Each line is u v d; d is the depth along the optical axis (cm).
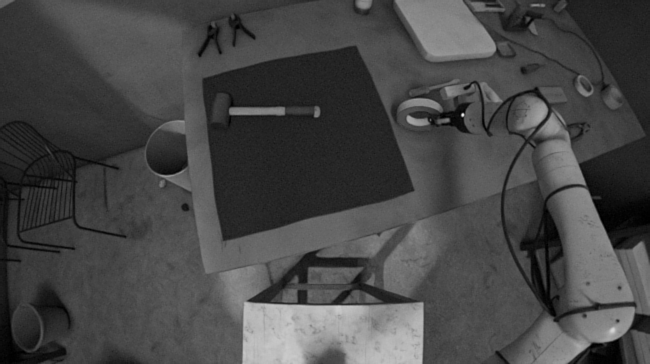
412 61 88.0
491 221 157.5
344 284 134.2
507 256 150.8
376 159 77.0
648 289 75.4
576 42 98.5
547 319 28.9
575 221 27.2
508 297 143.2
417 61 88.1
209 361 132.3
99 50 89.9
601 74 93.2
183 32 91.5
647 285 76.0
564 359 24.9
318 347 61.2
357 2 90.2
